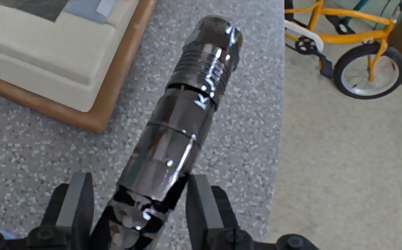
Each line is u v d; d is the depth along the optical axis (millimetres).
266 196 268
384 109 1461
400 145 1370
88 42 198
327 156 1206
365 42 1708
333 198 1114
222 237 86
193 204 112
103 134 263
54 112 238
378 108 1448
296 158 1165
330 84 1417
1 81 233
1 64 207
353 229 1060
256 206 261
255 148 290
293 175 1125
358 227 1069
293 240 79
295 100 1305
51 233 82
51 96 226
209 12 362
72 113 237
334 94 1392
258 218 256
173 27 337
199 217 99
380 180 1218
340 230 1047
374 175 1223
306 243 79
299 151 1184
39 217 217
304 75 1394
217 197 114
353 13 1016
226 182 267
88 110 233
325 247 999
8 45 185
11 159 233
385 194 1186
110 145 260
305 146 1203
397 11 911
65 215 95
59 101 229
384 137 1359
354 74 1514
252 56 345
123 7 219
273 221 1016
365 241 1041
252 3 392
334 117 1321
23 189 224
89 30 203
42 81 210
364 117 1381
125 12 222
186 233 237
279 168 1126
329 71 1146
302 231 1017
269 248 85
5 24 190
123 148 261
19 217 212
